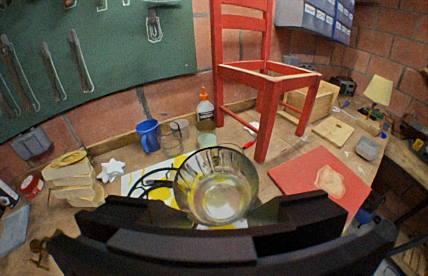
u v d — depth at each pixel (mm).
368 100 856
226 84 590
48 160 354
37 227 195
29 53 170
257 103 647
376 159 375
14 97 186
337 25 487
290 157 427
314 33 528
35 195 268
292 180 342
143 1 275
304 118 459
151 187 341
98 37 272
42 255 133
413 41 354
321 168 363
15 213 185
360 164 369
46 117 283
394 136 626
